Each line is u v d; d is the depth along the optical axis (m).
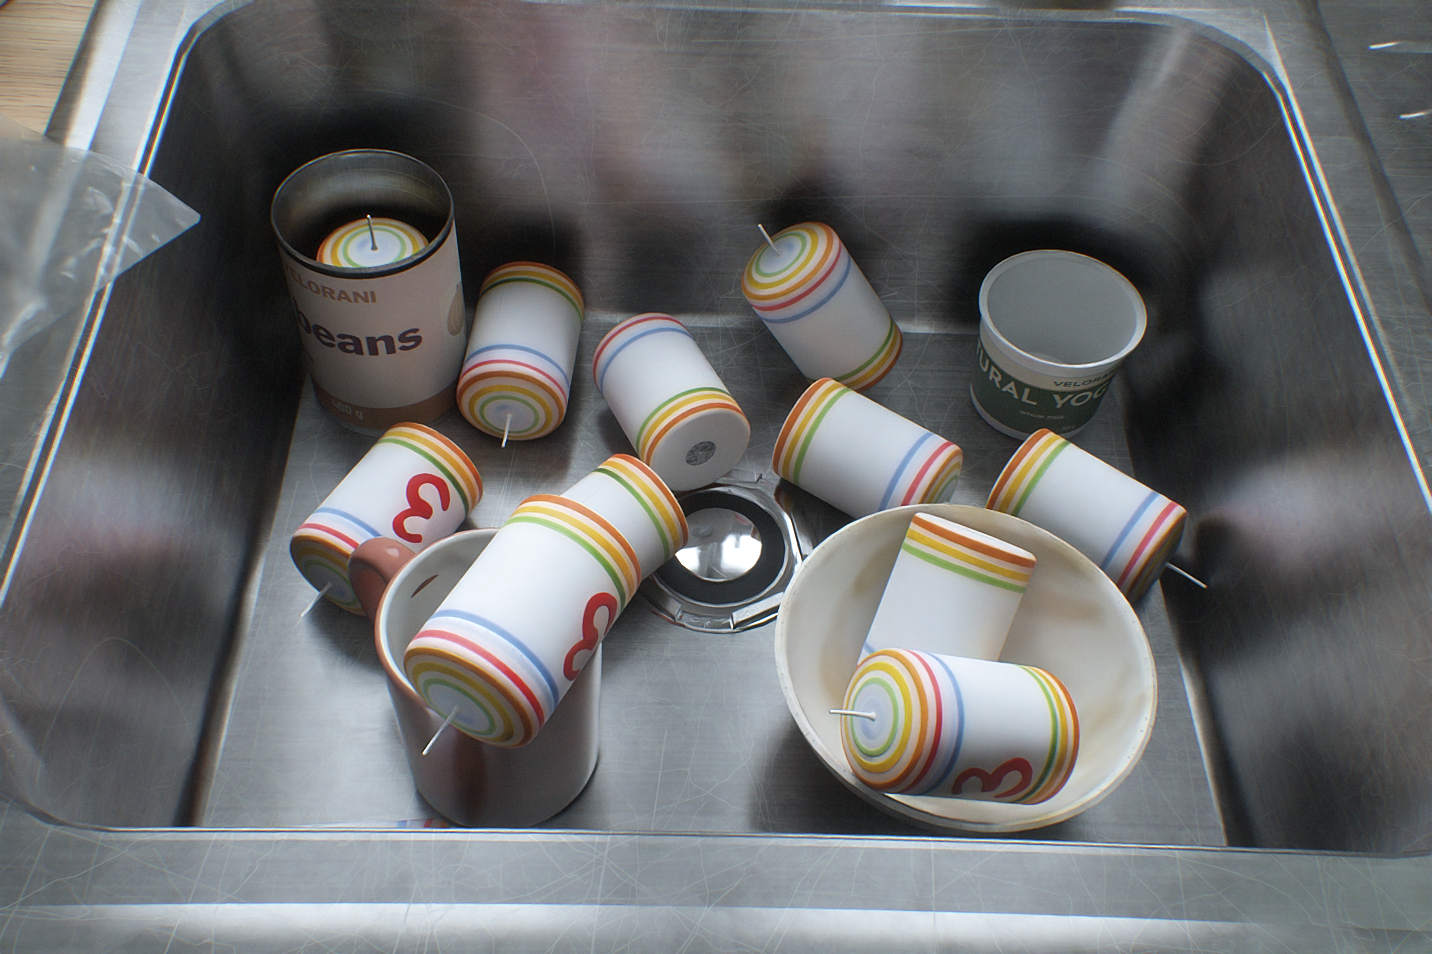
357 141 0.675
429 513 0.621
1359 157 0.579
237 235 0.643
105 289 0.511
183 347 0.577
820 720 0.582
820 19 0.631
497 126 0.669
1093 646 0.596
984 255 0.725
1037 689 0.533
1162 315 0.699
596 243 0.718
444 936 0.376
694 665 0.628
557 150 0.679
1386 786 0.494
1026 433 0.706
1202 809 0.599
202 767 0.588
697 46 0.640
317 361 0.670
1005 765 0.519
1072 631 0.604
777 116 0.665
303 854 0.389
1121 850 0.400
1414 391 0.506
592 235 0.715
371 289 0.621
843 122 0.668
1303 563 0.555
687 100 0.659
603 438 0.702
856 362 0.691
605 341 0.682
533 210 0.704
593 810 0.586
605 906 0.383
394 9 0.627
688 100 0.659
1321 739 0.535
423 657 0.466
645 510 0.615
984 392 0.705
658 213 0.705
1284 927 0.389
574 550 0.485
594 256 0.724
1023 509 0.641
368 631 0.632
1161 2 0.637
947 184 0.694
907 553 0.578
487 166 0.685
